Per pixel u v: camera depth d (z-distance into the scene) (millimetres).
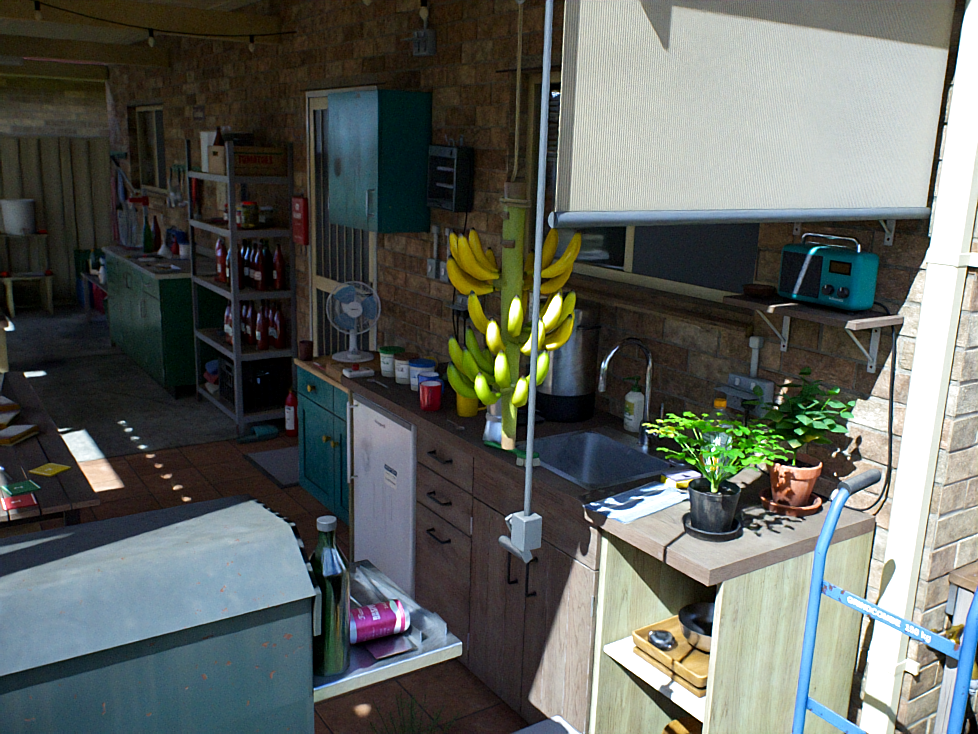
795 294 2371
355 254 4922
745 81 1698
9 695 1292
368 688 3080
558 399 3071
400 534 3408
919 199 2090
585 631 2488
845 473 2449
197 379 6327
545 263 2030
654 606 2562
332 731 2848
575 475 2983
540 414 3116
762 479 2606
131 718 1402
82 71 9352
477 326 1901
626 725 2608
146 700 1410
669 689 2286
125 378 6931
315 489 4508
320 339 5461
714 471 2208
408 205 4095
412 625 1779
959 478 2257
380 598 1917
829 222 2408
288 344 5902
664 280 3073
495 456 2727
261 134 5897
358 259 4896
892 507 2271
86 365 7285
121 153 9263
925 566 2281
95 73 9422
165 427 5787
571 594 2524
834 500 1899
